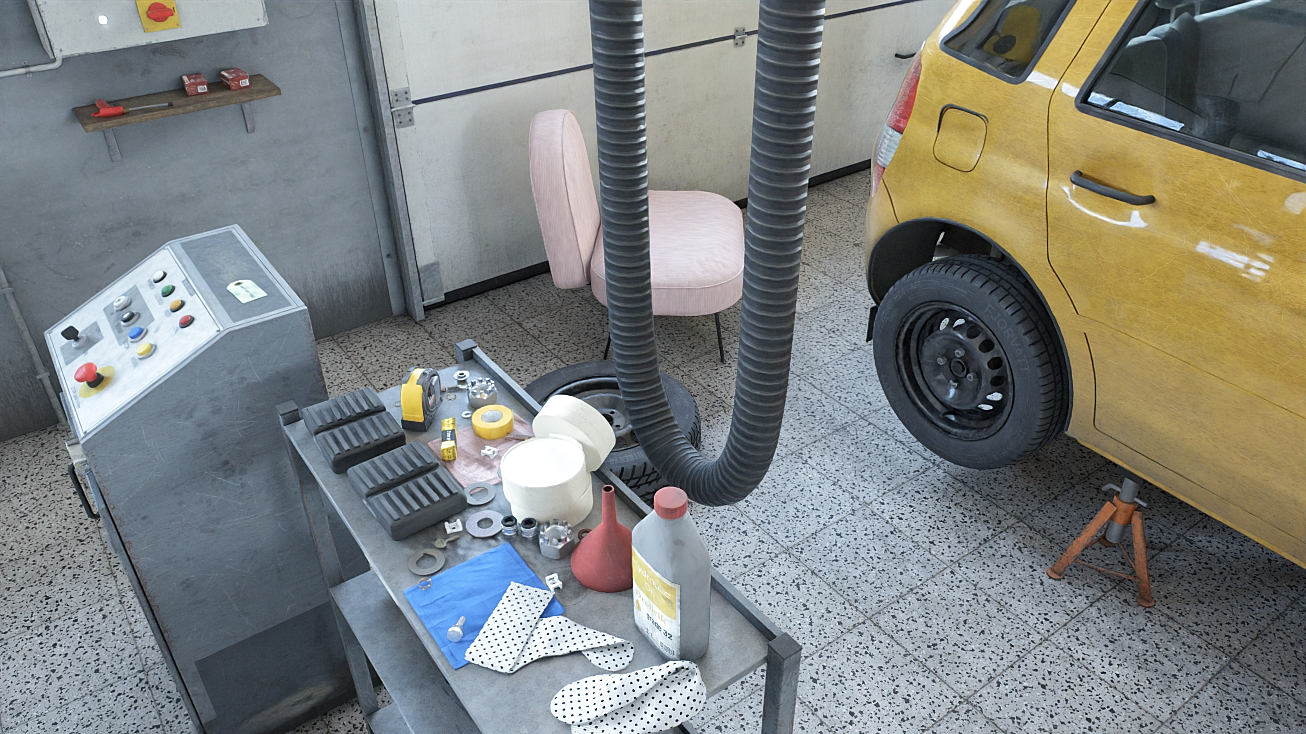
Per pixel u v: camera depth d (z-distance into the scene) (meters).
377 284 3.539
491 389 1.605
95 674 2.234
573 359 3.362
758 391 1.405
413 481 1.391
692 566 1.068
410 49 3.157
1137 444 2.140
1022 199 2.149
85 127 2.579
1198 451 2.007
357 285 3.493
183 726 2.112
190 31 2.656
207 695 1.904
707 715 2.121
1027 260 2.167
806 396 3.153
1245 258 1.797
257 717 2.006
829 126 4.501
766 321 1.336
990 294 2.336
